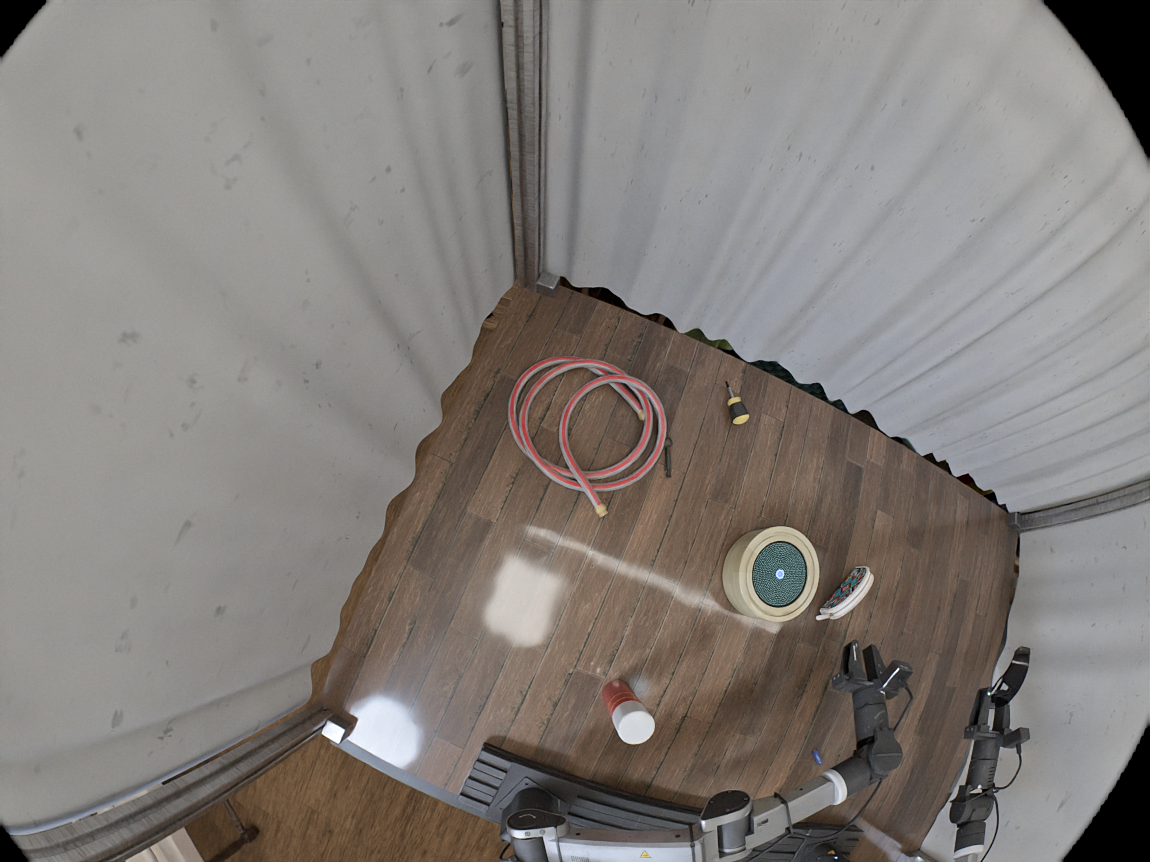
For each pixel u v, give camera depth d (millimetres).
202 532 312
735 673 683
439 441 796
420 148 394
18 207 77
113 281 157
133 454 214
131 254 162
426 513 759
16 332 108
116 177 133
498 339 856
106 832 139
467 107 425
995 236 328
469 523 756
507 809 558
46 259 109
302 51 199
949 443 706
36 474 138
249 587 414
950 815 325
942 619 694
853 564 736
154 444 234
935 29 174
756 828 373
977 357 509
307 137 261
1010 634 655
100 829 134
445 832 1227
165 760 281
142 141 138
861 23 221
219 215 221
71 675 168
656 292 802
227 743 404
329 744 1315
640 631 707
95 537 195
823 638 696
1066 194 195
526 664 689
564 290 891
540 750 644
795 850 528
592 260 808
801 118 363
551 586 728
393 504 1591
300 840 1161
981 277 387
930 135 277
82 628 186
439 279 574
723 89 380
